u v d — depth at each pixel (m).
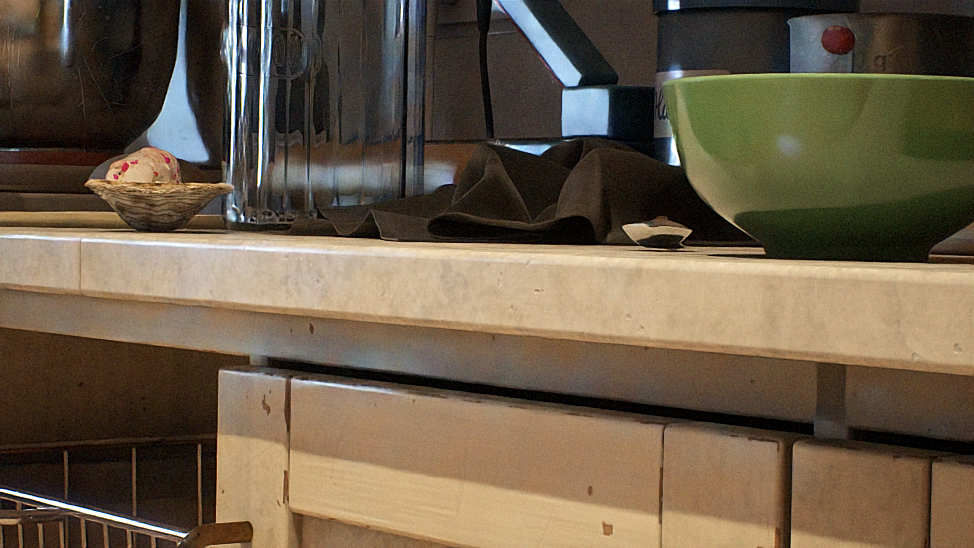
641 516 0.837
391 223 1.125
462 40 1.925
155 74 1.850
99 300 1.206
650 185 1.133
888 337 0.708
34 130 1.818
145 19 1.828
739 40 1.424
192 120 1.951
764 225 0.842
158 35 1.843
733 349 0.763
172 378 1.615
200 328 1.124
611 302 0.811
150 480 1.583
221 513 1.068
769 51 1.422
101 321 1.204
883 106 0.798
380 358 1.003
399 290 0.913
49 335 1.559
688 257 0.832
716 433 0.805
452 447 0.928
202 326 1.123
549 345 0.911
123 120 1.839
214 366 1.635
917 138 0.803
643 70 1.745
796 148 0.809
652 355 0.862
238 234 1.205
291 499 1.022
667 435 0.824
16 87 1.798
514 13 1.637
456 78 1.932
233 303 1.013
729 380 0.829
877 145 0.802
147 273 1.073
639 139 1.543
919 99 0.799
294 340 1.057
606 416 0.854
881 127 0.800
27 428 1.551
